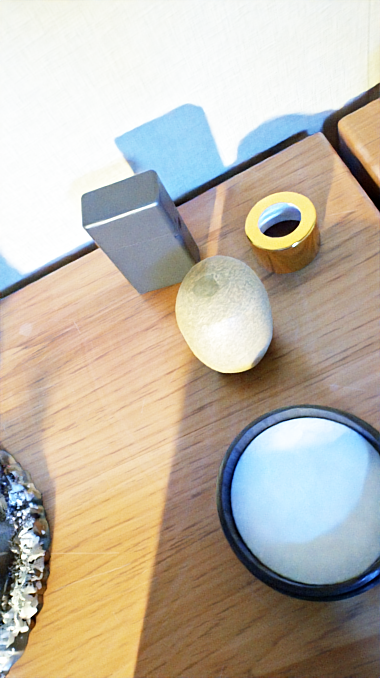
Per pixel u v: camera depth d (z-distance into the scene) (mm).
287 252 234
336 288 239
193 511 220
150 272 258
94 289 288
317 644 187
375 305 229
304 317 238
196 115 265
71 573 228
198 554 213
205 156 289
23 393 276
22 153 252
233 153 294
